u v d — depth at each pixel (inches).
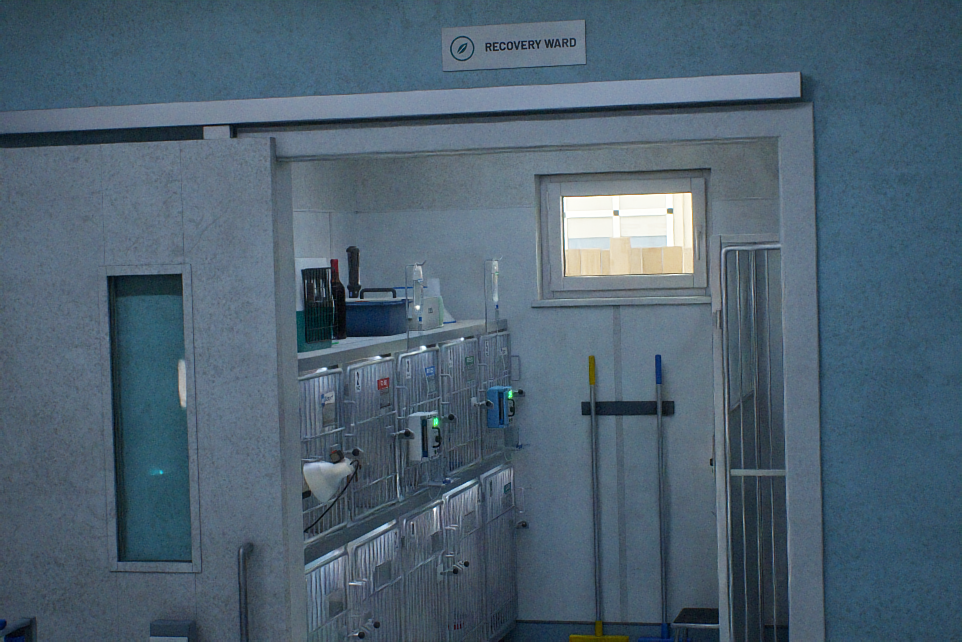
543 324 337.22
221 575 157.12
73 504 160.07
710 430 330.90
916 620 145.82
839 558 147.02
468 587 316.31
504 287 338.63
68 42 160.63
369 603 270.79
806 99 145.97
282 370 156.25
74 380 159.51
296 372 161.79
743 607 302.72
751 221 327.47
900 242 144.77
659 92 146.26
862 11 144.64
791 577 147.50
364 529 254.85
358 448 245.26
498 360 337.57
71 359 159.48
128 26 159.24
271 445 155.51
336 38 154.88
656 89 146.31
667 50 148.38
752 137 147.07
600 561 336.76
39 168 159.36
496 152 154.82
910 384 145.09
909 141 144.25
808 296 146.02
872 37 144.55
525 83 151.25
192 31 157.88
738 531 297.86
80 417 159.53
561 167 335.13
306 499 247.28
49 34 161.02
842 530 146.86
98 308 158.66
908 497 145.53
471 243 339.72
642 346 333.10
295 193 313.42
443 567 291.65
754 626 318.07
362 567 270.79
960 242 143.70
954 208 143.68
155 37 158.70
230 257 155.60
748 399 312.79
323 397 234.01
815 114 145.86
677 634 315.55
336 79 155.04
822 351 146.58
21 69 161.80
